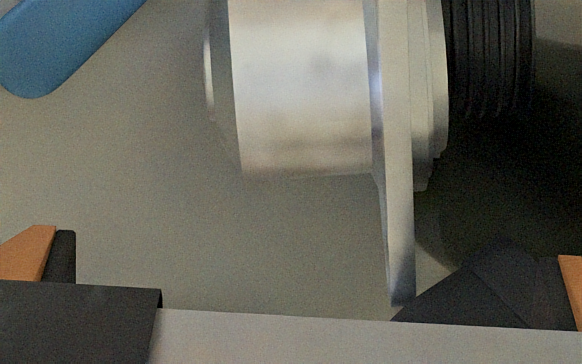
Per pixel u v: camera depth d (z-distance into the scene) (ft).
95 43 1.200
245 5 1.158
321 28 1.149
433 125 1.156
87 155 1.252
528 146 1.325
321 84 1.148
